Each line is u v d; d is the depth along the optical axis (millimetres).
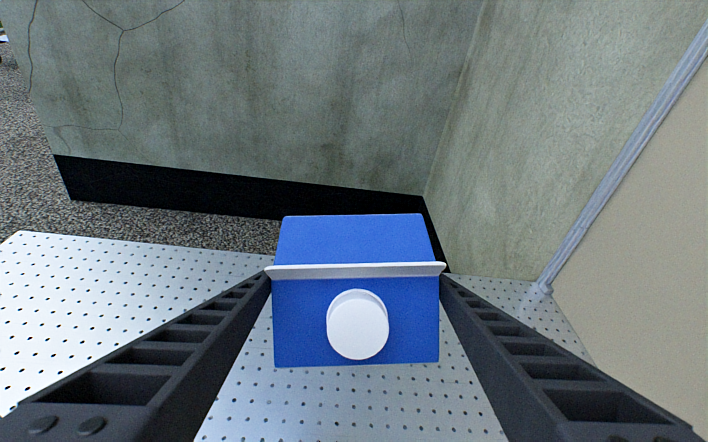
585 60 863
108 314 575
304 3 1488
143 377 82
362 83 1693
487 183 1301
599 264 661
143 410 70
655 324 541
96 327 553
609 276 636
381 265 147
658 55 671
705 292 478
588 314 674
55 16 1483
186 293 635
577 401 84
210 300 128
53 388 75
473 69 1538
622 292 606
